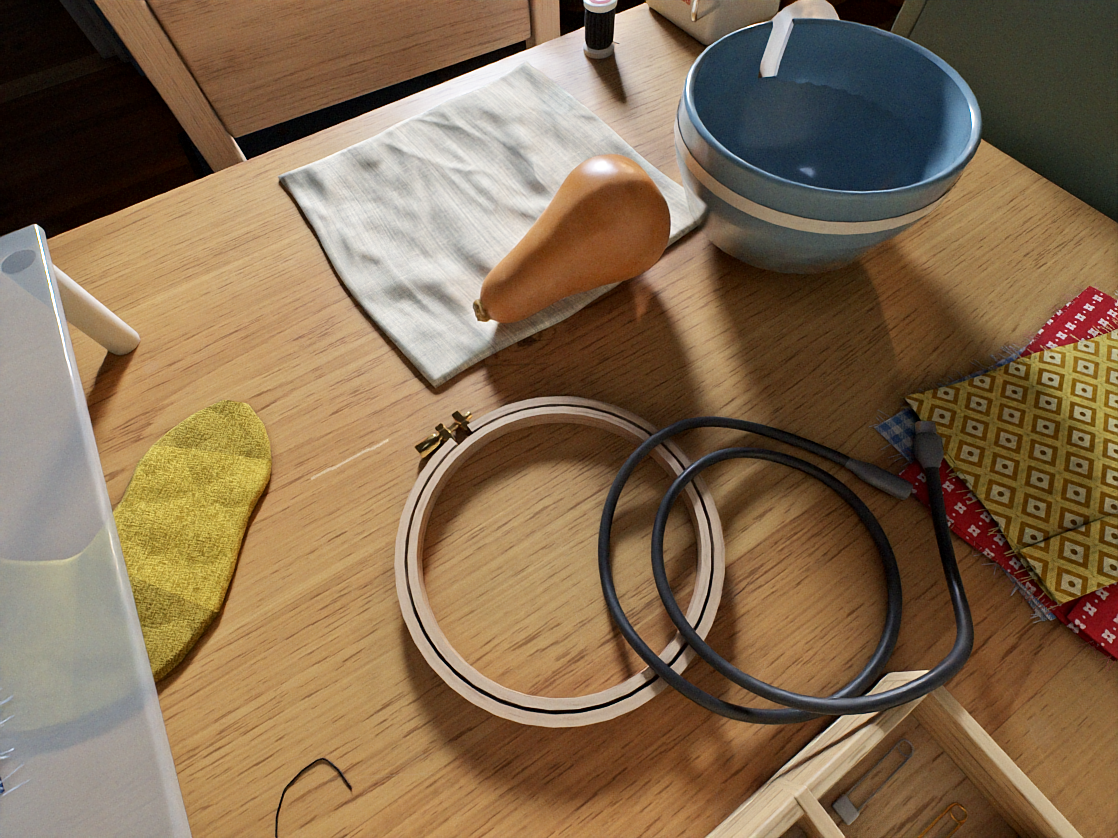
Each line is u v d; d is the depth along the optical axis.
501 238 0.346
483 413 0.290
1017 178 0.358
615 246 0.279
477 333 0.311
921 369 0.293
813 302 0.317
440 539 0.259
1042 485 0.253
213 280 0.342
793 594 0.242
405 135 0.396
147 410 0.299
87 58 1.852
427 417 0.290
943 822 0.198
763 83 0.330
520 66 0.433
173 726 0.226
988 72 0.376
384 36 0.493
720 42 0.294
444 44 0.523
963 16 0.372
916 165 0.302
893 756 0.208
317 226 0.357
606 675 0.229
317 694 0.230
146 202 0.378
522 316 0.300
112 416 0.298
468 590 0.248
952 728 0.195
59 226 1.471
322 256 0.348
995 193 0.352
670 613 0.226
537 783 0.213
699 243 0.341
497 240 0.345
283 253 0.350
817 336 0.305
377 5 0.471
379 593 0.249
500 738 0.220
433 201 0.364
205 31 0.429
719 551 0.241
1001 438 0.265
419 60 0.524
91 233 0.365
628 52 0.441
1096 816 0.202
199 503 0.266
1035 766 0.209
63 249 0.359
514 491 0.269
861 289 0.320
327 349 0.314
